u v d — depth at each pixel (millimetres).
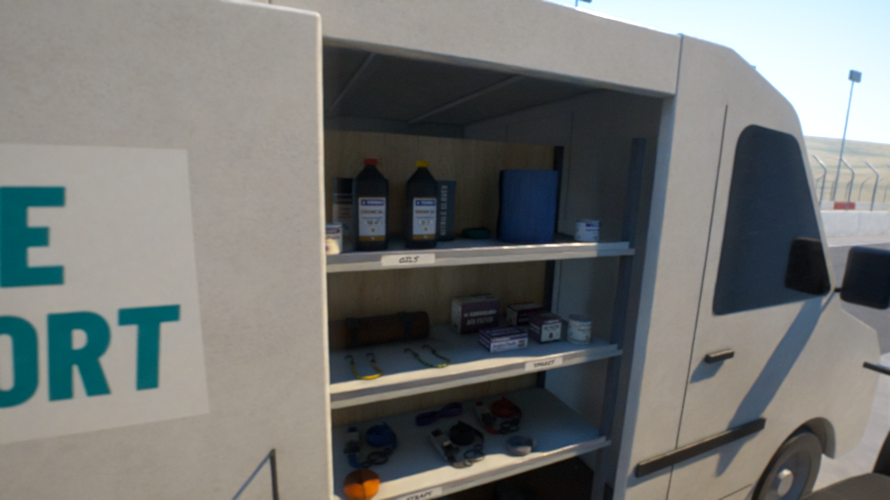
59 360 645
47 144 592
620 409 1599
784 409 1740
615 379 1353
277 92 705
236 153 697
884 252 1535
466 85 1662
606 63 1033
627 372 1560
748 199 1362
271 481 785
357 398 994
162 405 719
